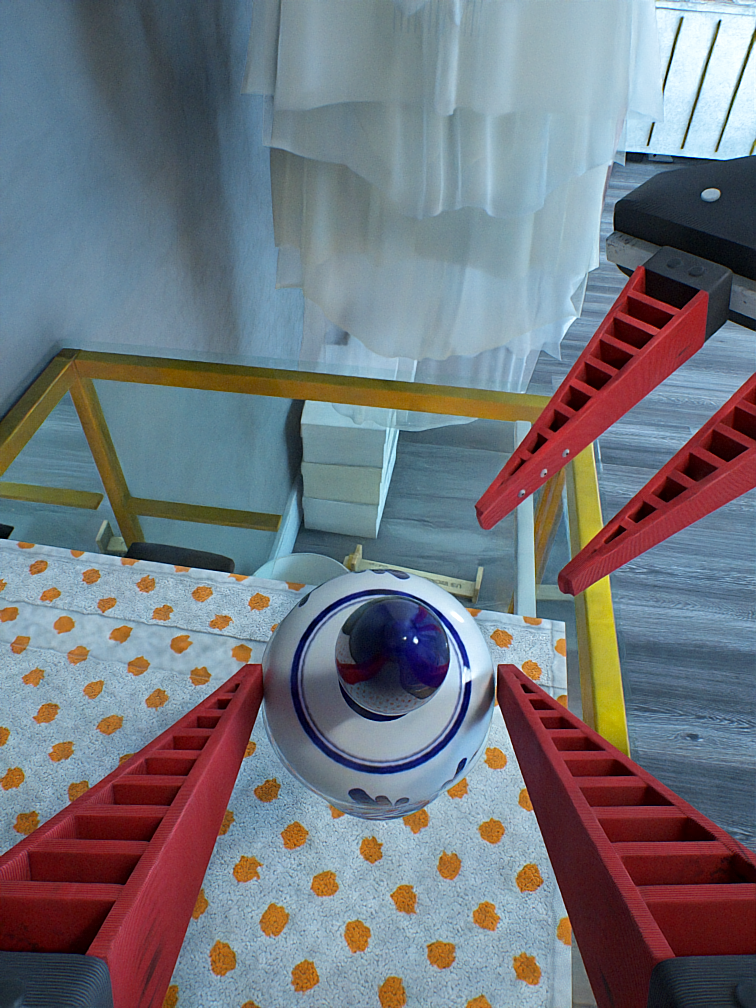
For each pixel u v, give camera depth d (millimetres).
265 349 1310
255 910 290
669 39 3367
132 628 391
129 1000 75
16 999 63
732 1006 63
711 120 3595
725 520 1827
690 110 3577
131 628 391
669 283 207
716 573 1696
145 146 732
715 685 1472
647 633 1566
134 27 674
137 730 348
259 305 1235
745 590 1659
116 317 718
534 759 124
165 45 746
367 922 288
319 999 268
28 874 88
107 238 679
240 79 993
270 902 293
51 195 577
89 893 79
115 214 688
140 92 705
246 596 409
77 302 639
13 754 337
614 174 3668
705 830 92
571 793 102
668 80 3495
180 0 767
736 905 78
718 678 1484
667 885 81
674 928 78
